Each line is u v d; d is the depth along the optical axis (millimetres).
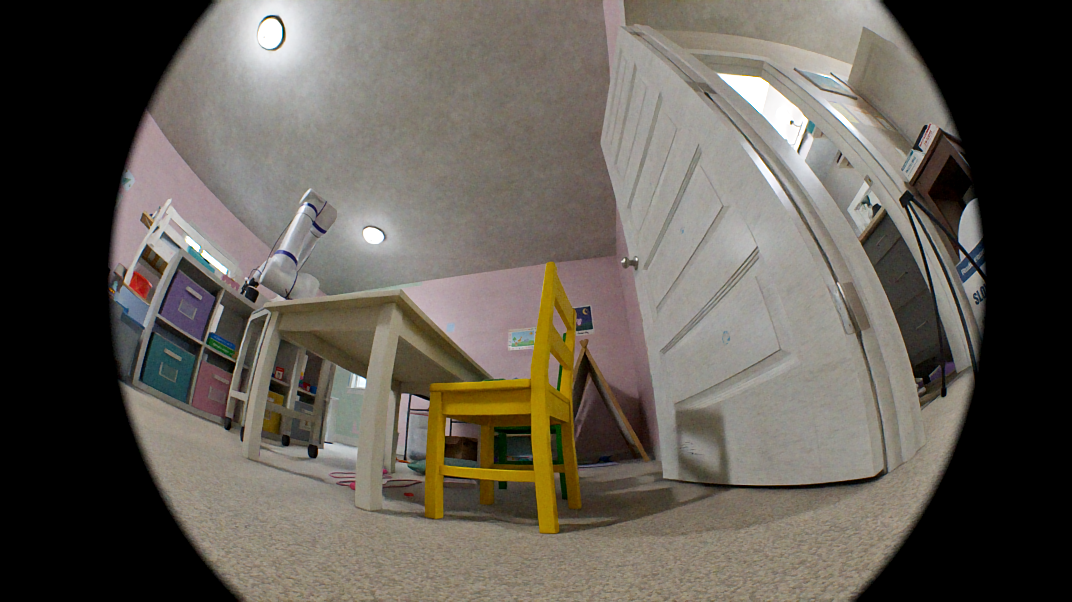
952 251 396
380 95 2098
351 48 1636
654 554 263
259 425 538
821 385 331
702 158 720
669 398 954
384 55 1778
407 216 3491
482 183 3143
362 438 496
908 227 572
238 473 308
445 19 1616
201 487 155
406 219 3535
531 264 4494
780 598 88
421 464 1252
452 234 3843
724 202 638
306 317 691
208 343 919
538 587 204
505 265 4496
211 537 80
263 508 221
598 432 3155
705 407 703
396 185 3048
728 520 318
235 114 1696
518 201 3404
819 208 406
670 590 163
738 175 558
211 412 805
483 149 2763
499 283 4468
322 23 1344
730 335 622
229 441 552
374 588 148
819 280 352
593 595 180
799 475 330
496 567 254
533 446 499
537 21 1706
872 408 230
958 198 417
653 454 2256
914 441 164
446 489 885
